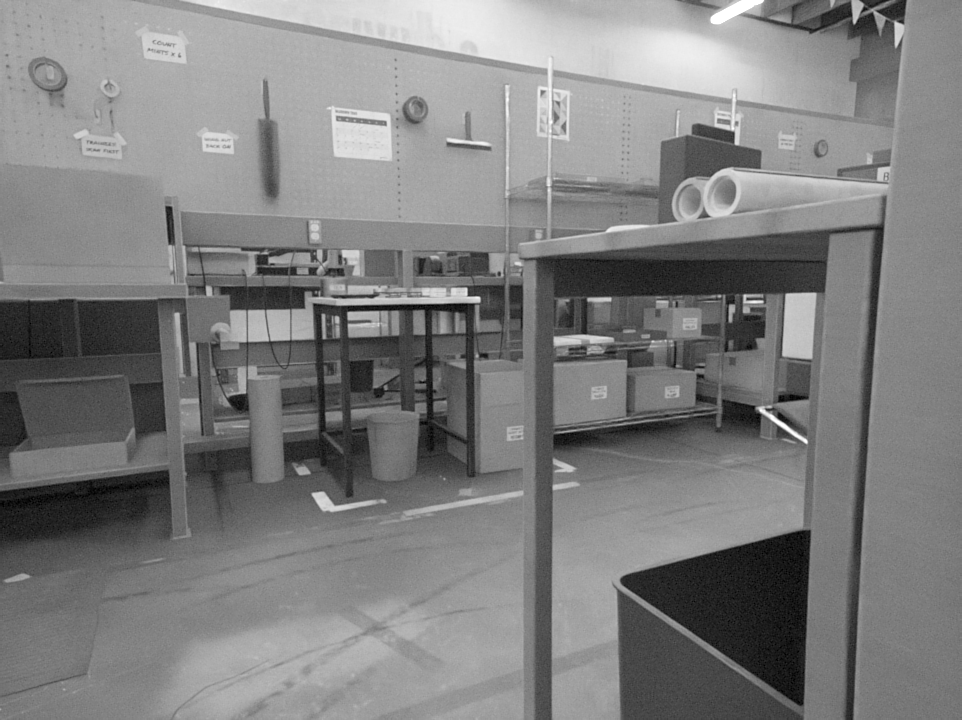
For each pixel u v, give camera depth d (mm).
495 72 3160
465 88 3098
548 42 7230
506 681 1325
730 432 3526
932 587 359
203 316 2562
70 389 2176
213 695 1297
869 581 390
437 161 3073
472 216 3189
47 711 1267
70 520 2281
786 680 986
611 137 3515
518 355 3736
